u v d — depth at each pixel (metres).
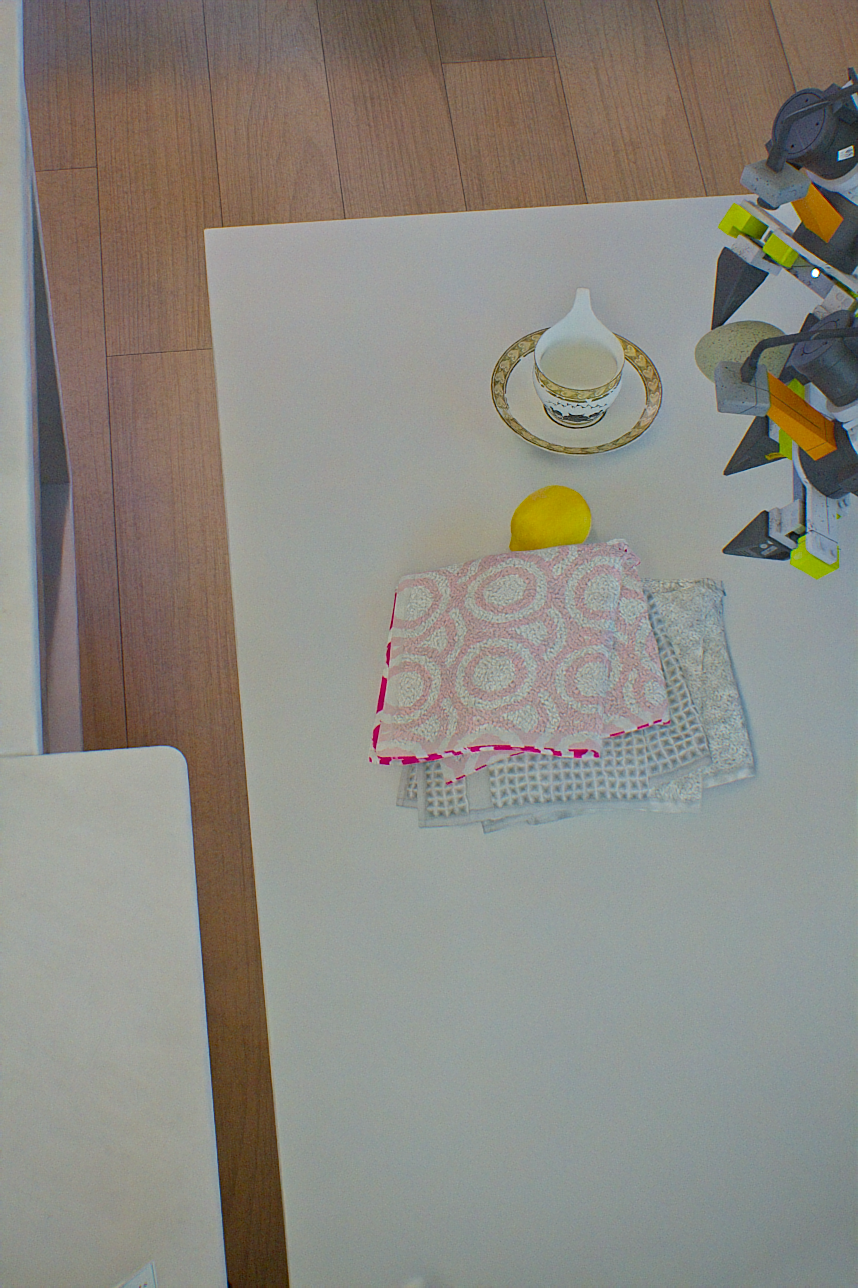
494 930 2.137
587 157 3.778
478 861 2.177
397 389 2.490
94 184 3.742
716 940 2.131
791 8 3.978
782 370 2.110
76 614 3.152
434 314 2.548
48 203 3.719
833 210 2.070
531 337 2.496
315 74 3.882
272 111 3.833
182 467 3.428
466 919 2.144
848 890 2.160
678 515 2.400
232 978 2.974
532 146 3.791
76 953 1.819
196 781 3.135
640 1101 2.043
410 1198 1.992
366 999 2.098
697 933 2.135
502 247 2.603
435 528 2.390
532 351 2.493
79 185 3.741
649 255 2.597
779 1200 1.990
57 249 3.664
